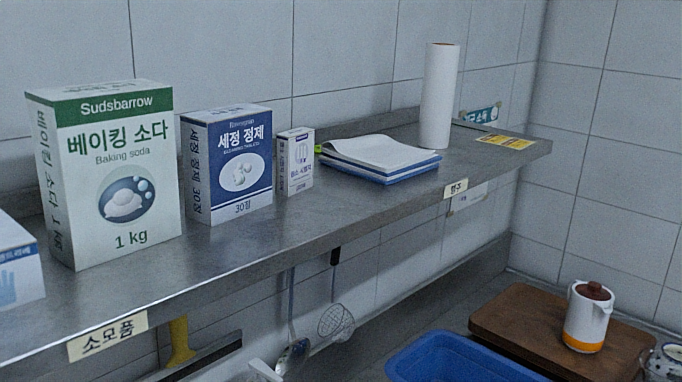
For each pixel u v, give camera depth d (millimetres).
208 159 668
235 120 688
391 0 1135
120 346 878
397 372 1270
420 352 1330
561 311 1667
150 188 623
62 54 694
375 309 1423
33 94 537
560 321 1615
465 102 1473
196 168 687
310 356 1238
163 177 632
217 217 704
